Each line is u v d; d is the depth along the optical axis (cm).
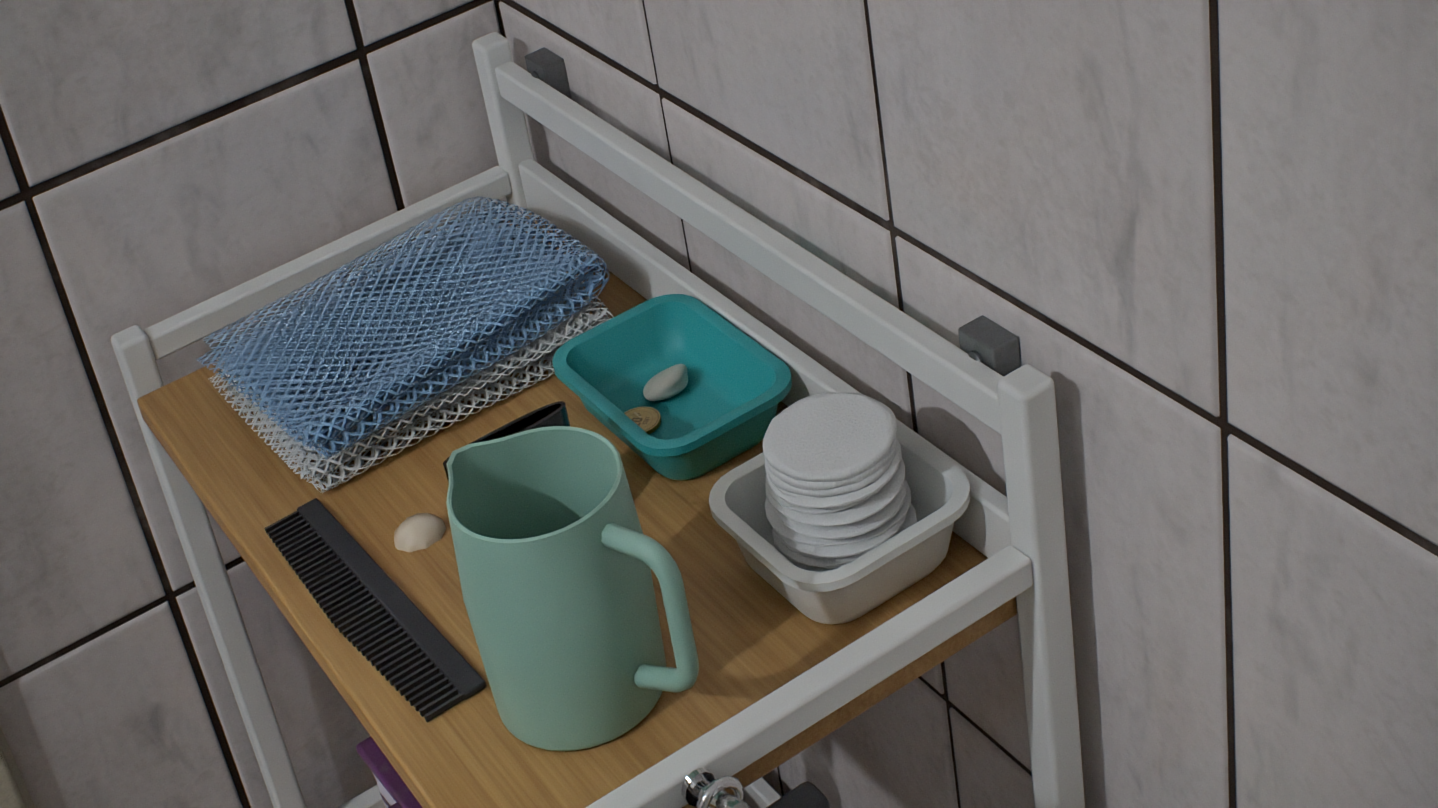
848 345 94.8
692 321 100.8
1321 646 71.4
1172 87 66.8
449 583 90.9
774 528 84.8
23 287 107.7
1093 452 79.8
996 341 81.2
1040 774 87.8
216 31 108.6
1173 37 65.8
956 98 78.6
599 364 100.6
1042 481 79.4
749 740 75.7
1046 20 71.5
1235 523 73.1
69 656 117.2
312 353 102.5
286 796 124.7
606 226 109.3
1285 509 70.2
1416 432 62.8
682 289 103.1
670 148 103.9
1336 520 68.0
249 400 105.9
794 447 83.4
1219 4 63.3
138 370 109.0
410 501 96.7
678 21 97.4
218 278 113.8
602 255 111.1
